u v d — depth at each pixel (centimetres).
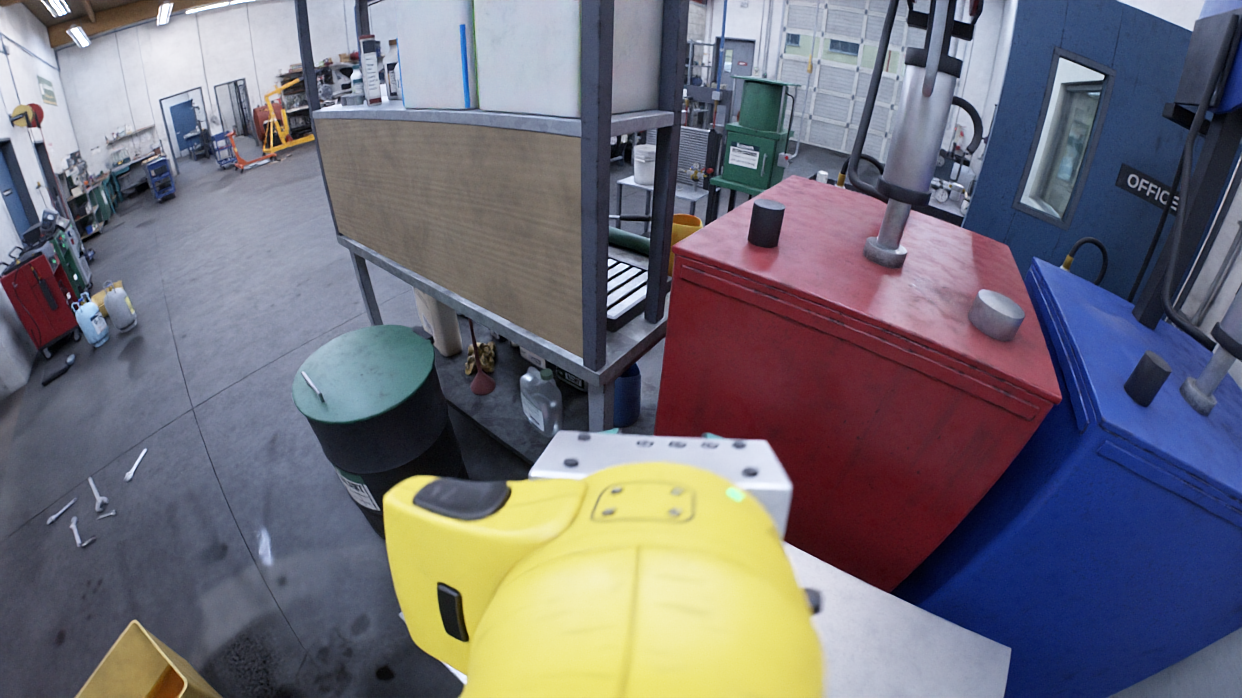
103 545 119.5
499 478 183.9
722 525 9.9
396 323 277.2
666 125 88.1
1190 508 32.0
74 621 86.6
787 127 897.8
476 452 194.8
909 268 75.2
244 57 877.7
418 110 99.0
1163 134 67.1
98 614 94.3
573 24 65.0
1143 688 42.3
